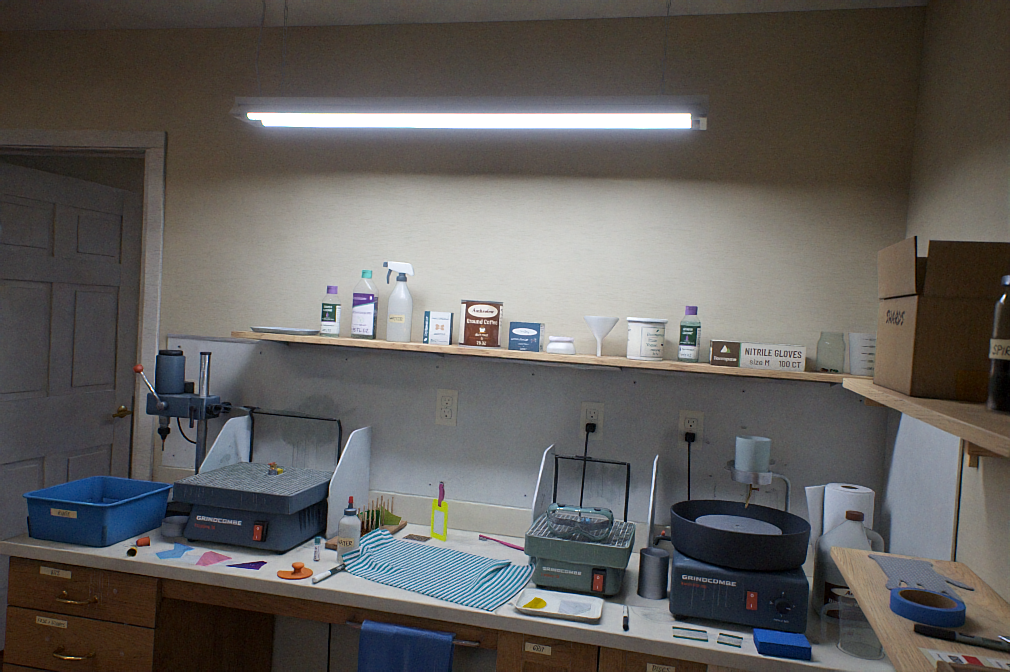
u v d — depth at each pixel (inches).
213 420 106.50
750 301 90.06
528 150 95.80
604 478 94.12
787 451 89.17
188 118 106.75
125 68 108.85
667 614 74.22
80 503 83.05
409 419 99.86
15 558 84.94
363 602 74.69
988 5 65.51
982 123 64.47
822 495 85.28
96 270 145.97
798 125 88.48
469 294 97.96
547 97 75.23
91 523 83.44
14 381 131.37
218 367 106.16
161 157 107.23
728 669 67.70
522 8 91.93
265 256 104.50
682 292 91.83
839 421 87.82
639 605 76.07
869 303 87.13
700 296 91.36
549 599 75.69
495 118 76.76
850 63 87.10
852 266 87.46
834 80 87.51
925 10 85.28
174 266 107.77
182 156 107.10
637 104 73.27
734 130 90.09
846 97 87.26
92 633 82.86
